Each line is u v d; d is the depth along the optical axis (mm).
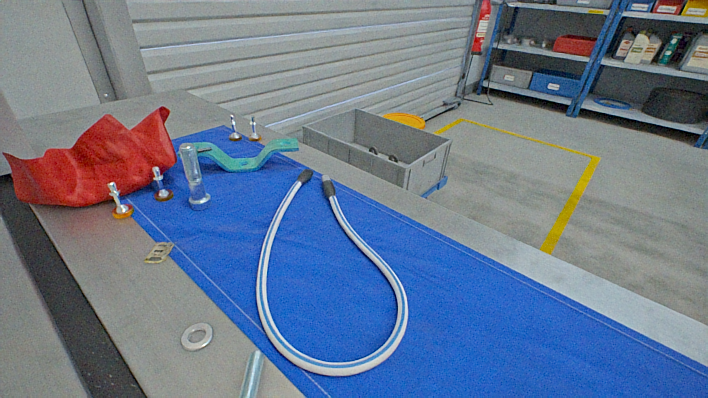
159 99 622
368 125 1831
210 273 271
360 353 219
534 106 3357
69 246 291
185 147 306
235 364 210
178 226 318
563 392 204
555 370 216
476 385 205
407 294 262
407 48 2247
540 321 247
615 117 3183
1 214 327
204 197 341
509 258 304
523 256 307
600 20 3079
